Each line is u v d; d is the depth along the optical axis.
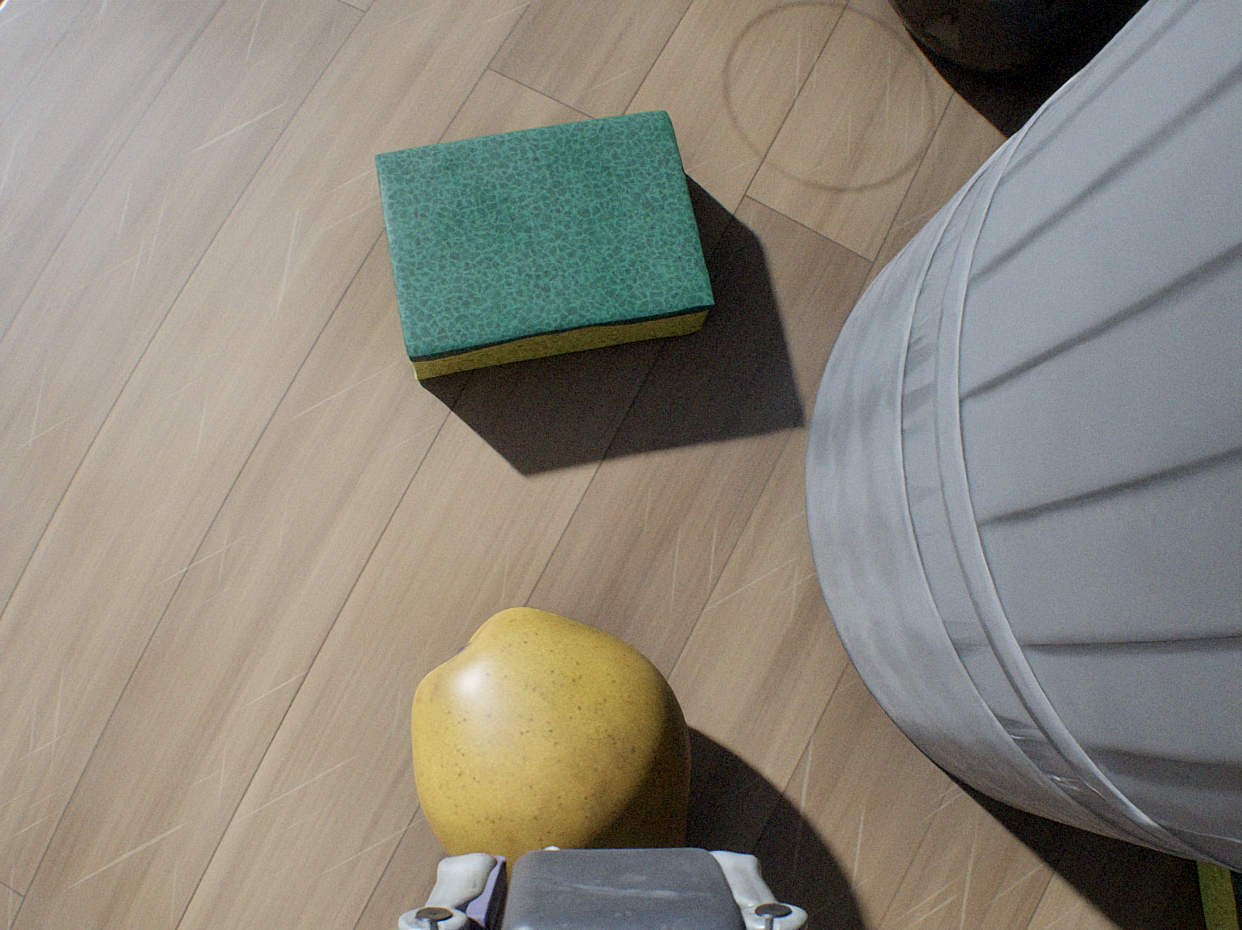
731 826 0.284
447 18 0.312
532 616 0.245
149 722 0.274
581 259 0.279
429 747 0.233
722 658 0.290
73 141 0.296
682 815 0.246
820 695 0.291
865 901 0.283
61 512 0.280
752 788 0.286
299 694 0.279
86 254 0.292
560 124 0.286
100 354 0.288
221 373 0.290
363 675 0.281
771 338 0.305
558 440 0.295
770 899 0.186
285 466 0.288
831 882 0.284
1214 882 0.283
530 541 0.291
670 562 0.293
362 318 0.296
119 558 0.280
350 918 0.271
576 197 0.282
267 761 0.276
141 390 0.287
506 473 0.293
